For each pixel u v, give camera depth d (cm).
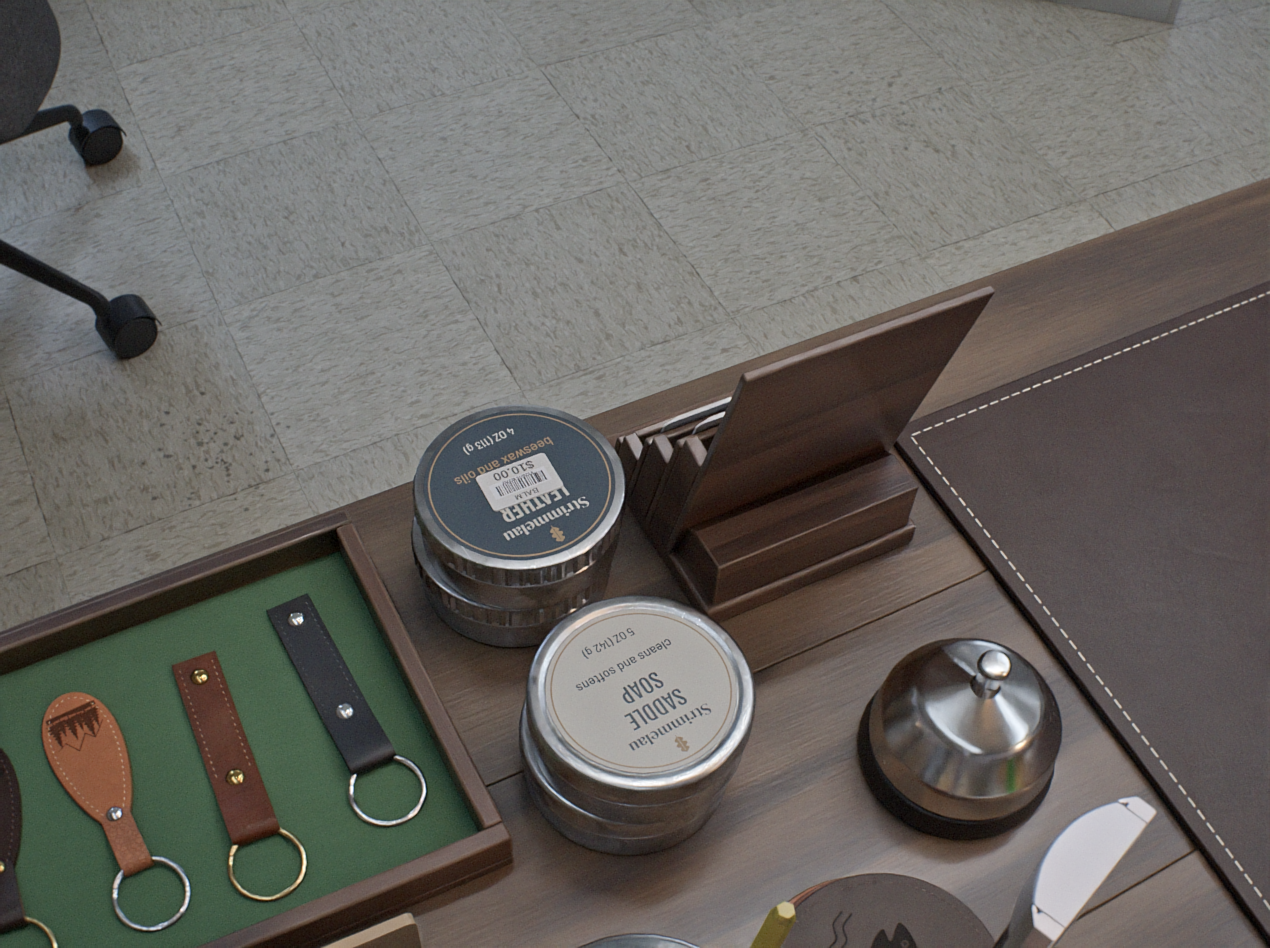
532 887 57.2
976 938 55.3
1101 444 71.3
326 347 197.9
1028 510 68.7
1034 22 251.1
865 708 62.1
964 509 68.6
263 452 186.7
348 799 58.4
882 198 220.3
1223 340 76.1
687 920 56.6
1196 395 73.6
